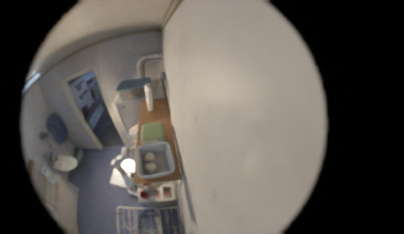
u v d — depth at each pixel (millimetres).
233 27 69
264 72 56
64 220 558
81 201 1417
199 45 161
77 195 1420
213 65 132
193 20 153
